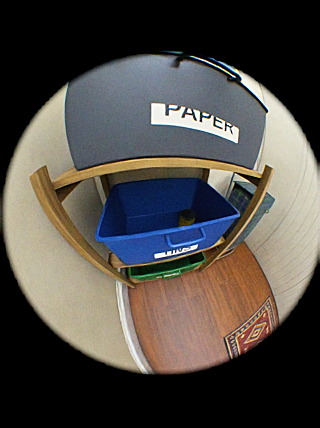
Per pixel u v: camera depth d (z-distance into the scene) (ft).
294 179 0.773
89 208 1.238
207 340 0.732
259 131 0.334
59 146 0.443
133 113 0.259
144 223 1.771
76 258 0.727
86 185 1.161
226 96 0.187
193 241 0.763
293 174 0.762
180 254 1.269
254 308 1.023
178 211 2.051
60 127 0.323
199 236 1.008
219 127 0.350
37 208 0.306
